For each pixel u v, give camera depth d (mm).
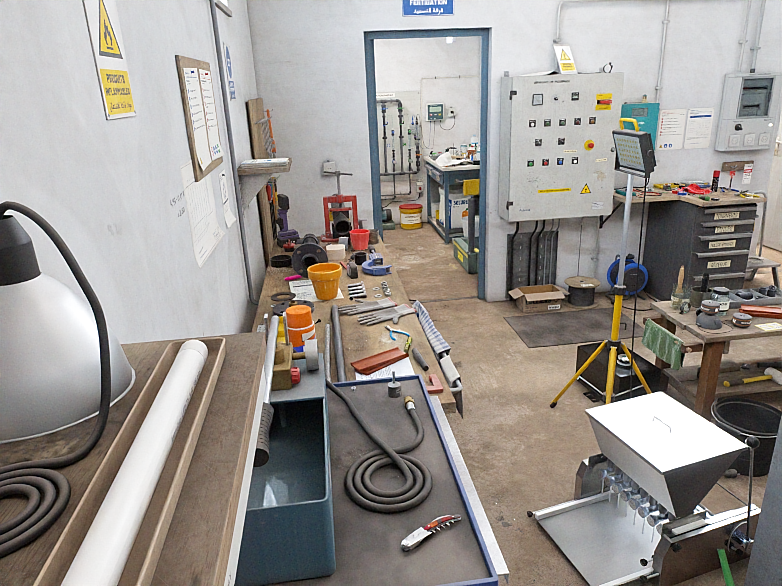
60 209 823
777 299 3009
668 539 1936
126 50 1180
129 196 1124
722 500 2388
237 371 550
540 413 3062
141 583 292
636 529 2223
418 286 5060
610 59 4134
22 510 375
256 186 2694
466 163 6142
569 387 3308
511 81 3859
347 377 1736
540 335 3986
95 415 484
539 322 4200
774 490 1744
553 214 4191
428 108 6860
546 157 4041
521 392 3276
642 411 2187
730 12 4141
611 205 4231
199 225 1729
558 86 3888
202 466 412
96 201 957
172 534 350
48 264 774
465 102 6969
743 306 2941
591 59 4115
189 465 414
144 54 1306
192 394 505
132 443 435
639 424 2107
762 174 4604
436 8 3857
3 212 460
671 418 2135
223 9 2505
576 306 4455
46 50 821
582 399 3179
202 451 430
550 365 3571
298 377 1158
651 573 2001
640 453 1945
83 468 415
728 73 4289
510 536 2244
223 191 2202
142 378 544
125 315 1048
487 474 2604
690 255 4088
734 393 2918
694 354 3637
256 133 3281
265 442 825
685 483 1914
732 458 1957
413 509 1044
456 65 6811
